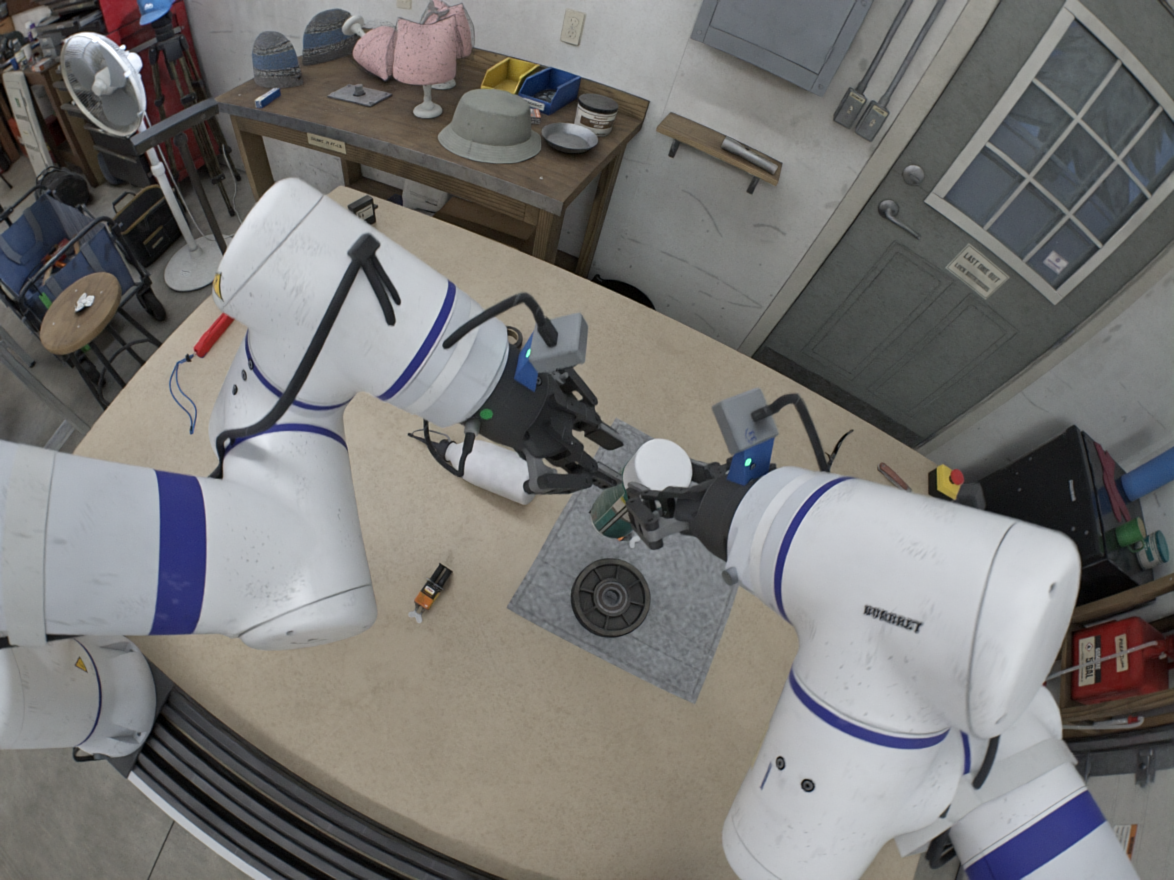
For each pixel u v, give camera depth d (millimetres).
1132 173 661
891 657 172
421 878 461
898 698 168
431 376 300
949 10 685
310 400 301
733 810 232
